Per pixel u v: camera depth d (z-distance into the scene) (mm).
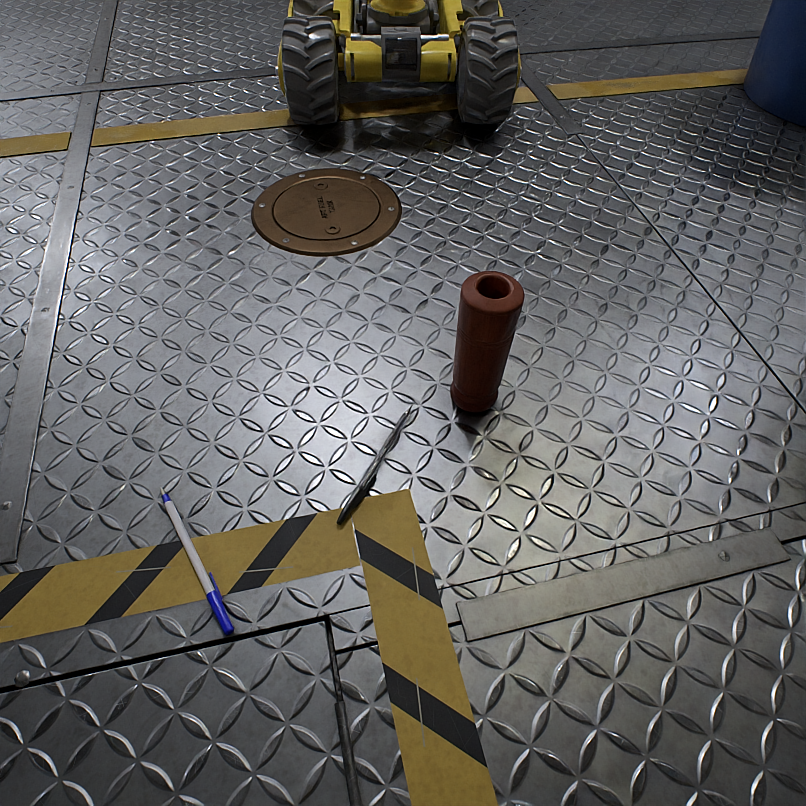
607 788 345
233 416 510
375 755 354
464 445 496
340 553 433
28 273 624
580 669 387
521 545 441
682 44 1039
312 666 385
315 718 366
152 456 484
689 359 562
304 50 725
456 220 694
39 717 363
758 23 1114
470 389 488
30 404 512
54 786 340
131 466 477
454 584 421
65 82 906
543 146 805
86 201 707
